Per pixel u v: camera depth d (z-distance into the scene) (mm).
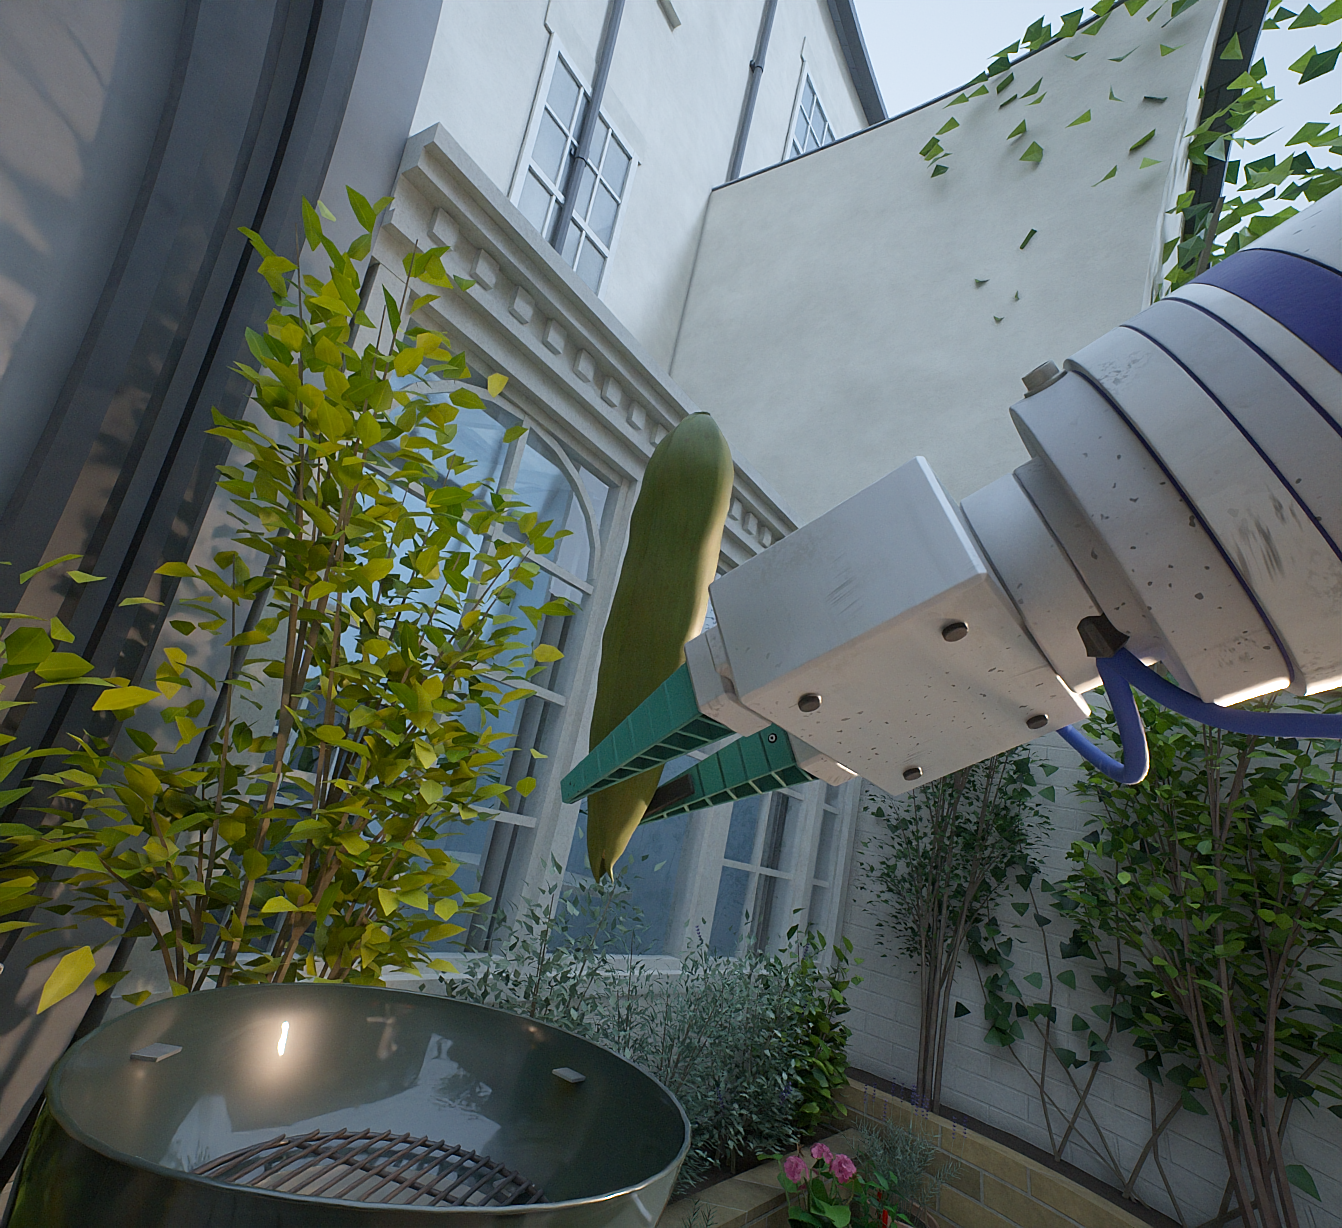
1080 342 4601
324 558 1062
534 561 1872
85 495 1035
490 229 1612
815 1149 1989
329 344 999
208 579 1001
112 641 1076
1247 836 2584
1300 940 2458
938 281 5274
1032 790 3094
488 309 1650
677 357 6457
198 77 1167
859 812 3436
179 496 1130
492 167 4911
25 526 1006
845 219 5908
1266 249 184
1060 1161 2706
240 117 1191
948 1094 2942
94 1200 482
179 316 1120
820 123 8507
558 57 5344
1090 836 2876
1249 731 192
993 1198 2406
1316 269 170
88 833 1003
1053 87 5276
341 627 1256
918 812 3300
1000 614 196
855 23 8584
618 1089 810
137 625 1091
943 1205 2462
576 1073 846
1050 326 4734
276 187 1251
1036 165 5151
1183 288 195
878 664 206
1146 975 2669
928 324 5209
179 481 1134
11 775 1077
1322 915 2600
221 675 1267
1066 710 246
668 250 6399
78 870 1134
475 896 1153
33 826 1021
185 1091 741
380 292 1484
